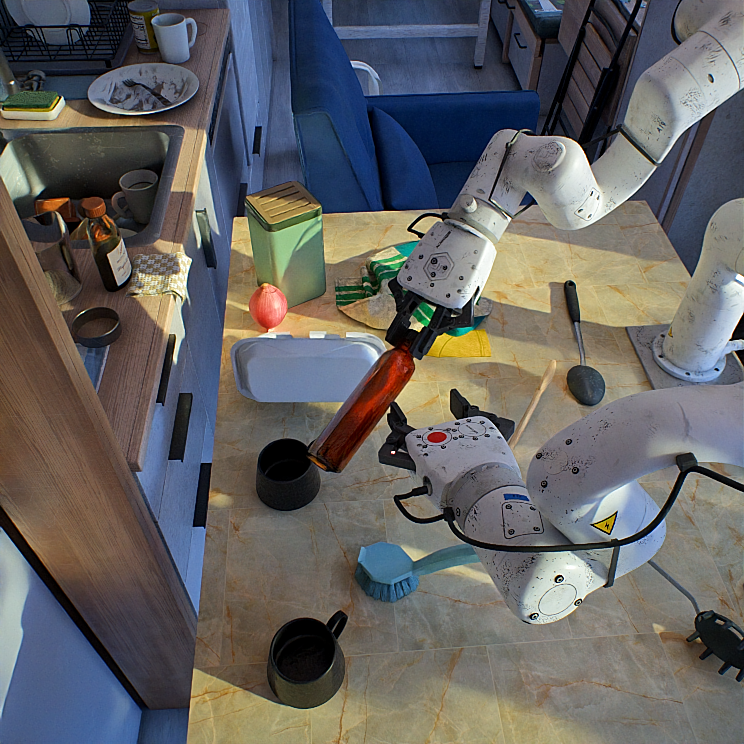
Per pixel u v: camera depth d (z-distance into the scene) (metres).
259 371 1.067
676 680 0.893
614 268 1.443
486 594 0.969
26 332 0.724
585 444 0.538
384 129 2.145
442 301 0.874
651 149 0.859
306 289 1.343
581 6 2.888
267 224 1.200
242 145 2.318
